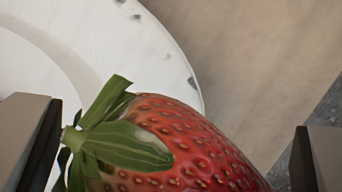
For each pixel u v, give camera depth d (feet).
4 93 0.884
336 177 0.380
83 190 0.386
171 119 0.399
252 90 0.954
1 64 0.852
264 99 0.968
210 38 0.884
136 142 0.383
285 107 0.984
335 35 0.905
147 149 0.381
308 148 0.423
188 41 0.883
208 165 0.392
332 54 0.926
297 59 0.925
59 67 0.862
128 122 0.382
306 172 0.401
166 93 0.856
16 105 0.432
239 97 0.960
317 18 0.882
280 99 0.972
